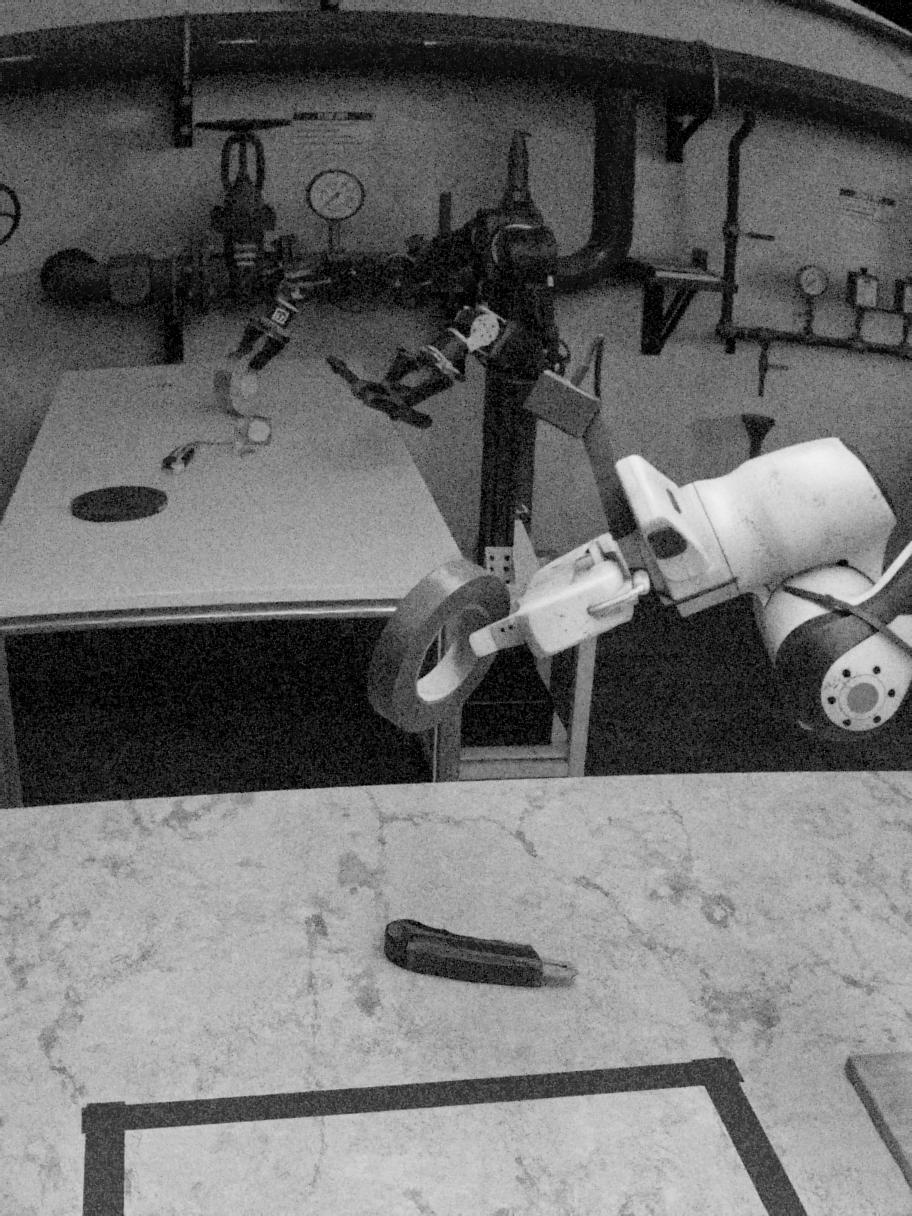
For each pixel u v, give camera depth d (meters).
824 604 0.934
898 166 3.492
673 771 3.208
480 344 2.247
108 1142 1.127
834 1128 1.140
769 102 3.116
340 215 3.343
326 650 3.734
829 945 1.349
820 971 1.314
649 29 3.203
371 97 3.330
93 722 3.396
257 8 3.105
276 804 1.555
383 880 1.432
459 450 4.028
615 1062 1.207
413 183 3.510
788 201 3.588
